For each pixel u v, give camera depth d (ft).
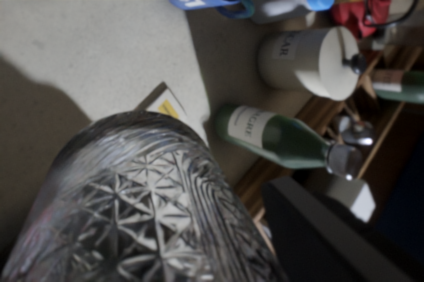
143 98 1.076
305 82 1.196
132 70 1.056
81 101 0.956
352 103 1.527
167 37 1.139
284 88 1.354
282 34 1.355
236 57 1.333
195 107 1.201
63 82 0.927
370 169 3.473
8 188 0.838
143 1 1.087
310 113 1.507
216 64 1.268
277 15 1.263
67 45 0.937
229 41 1.313
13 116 0.850
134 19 1.065
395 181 3.214
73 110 0.941
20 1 0.868
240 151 1.330
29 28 0.879
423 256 2.410
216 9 1.180
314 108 1.528
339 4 1.581
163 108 1.100
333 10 1.636
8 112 0.844
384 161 3.485
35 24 0.888
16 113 0.855
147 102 1.084
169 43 1.143
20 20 0.867
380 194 3.161
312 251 0.169
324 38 1.134
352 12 1.554
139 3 1.078
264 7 1.280
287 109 1.517
